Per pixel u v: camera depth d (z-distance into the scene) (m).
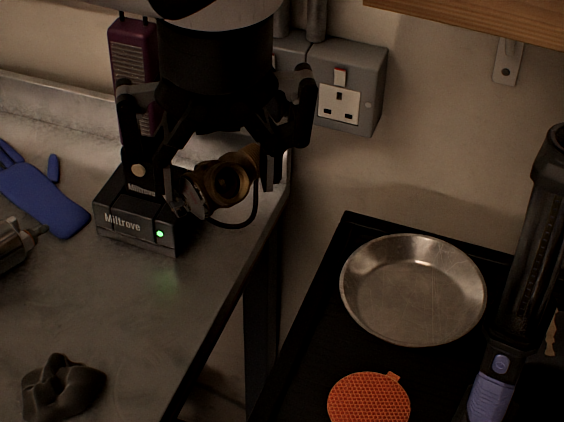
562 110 0.831
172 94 0.579
